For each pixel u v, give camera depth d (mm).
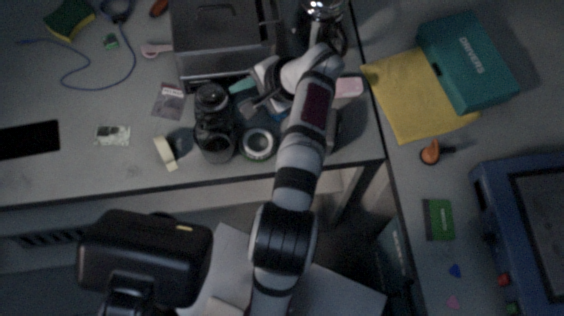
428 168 1086
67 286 1733
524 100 1154
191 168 1065
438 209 1051
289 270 571
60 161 1060
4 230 1358
